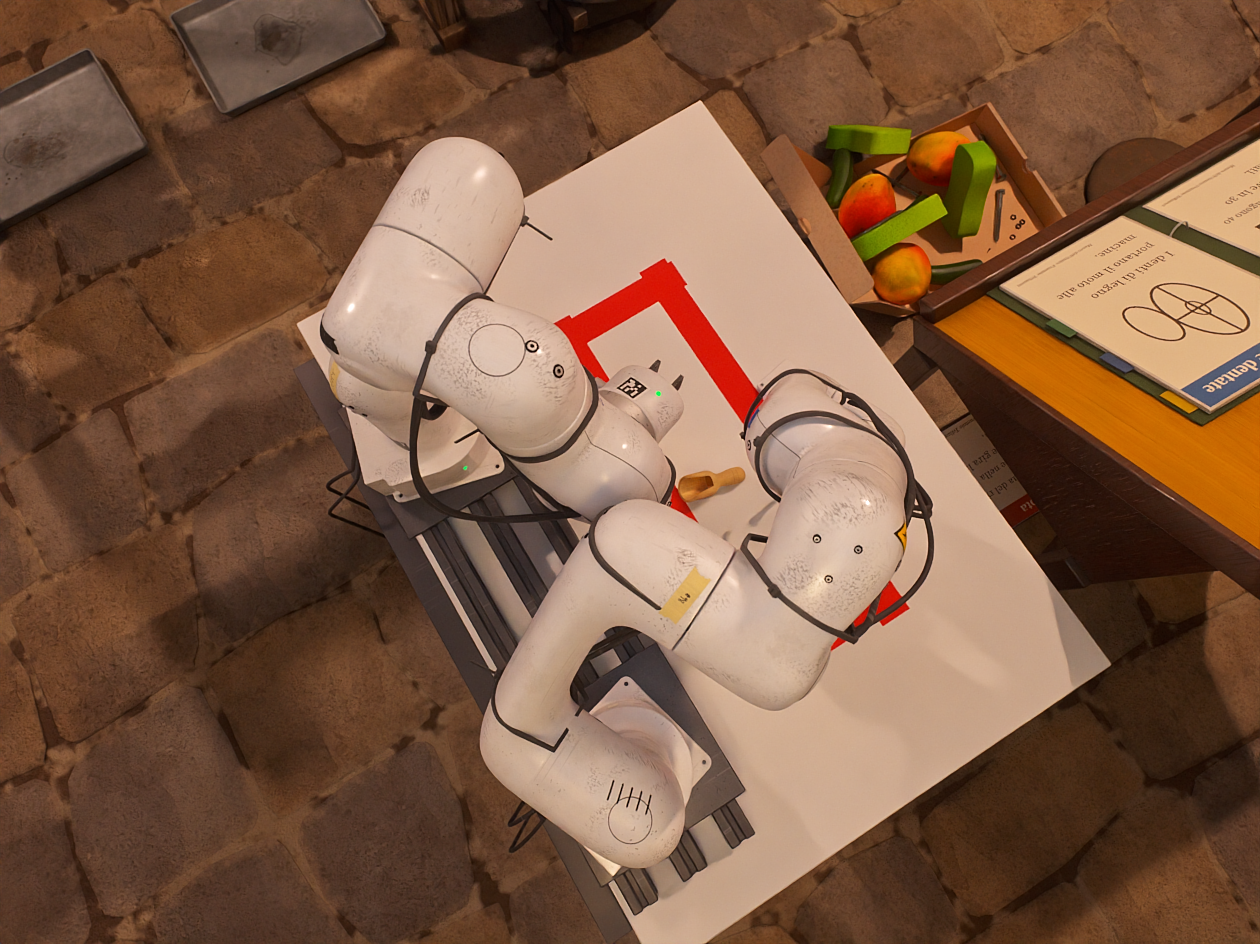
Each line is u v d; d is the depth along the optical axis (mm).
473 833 1574
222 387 1775
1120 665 1634
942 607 930
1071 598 1660
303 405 1763
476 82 1937
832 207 1758
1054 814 1572
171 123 1920
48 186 1879
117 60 1955
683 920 861
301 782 1594
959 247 1827
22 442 1751
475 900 1549
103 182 1887
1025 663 916
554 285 1021
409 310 472
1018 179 1847
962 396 1121
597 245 1033
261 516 1711
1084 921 1530
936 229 1838
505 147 1898
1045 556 1171
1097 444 888
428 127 1915
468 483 929
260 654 1647
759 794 887
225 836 1576
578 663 576
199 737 1615
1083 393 938
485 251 509
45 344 1800
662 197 1047
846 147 1793
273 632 1657
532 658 554
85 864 1568
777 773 892
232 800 1590
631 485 574
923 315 1088
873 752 896
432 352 463
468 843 1570
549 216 1042
